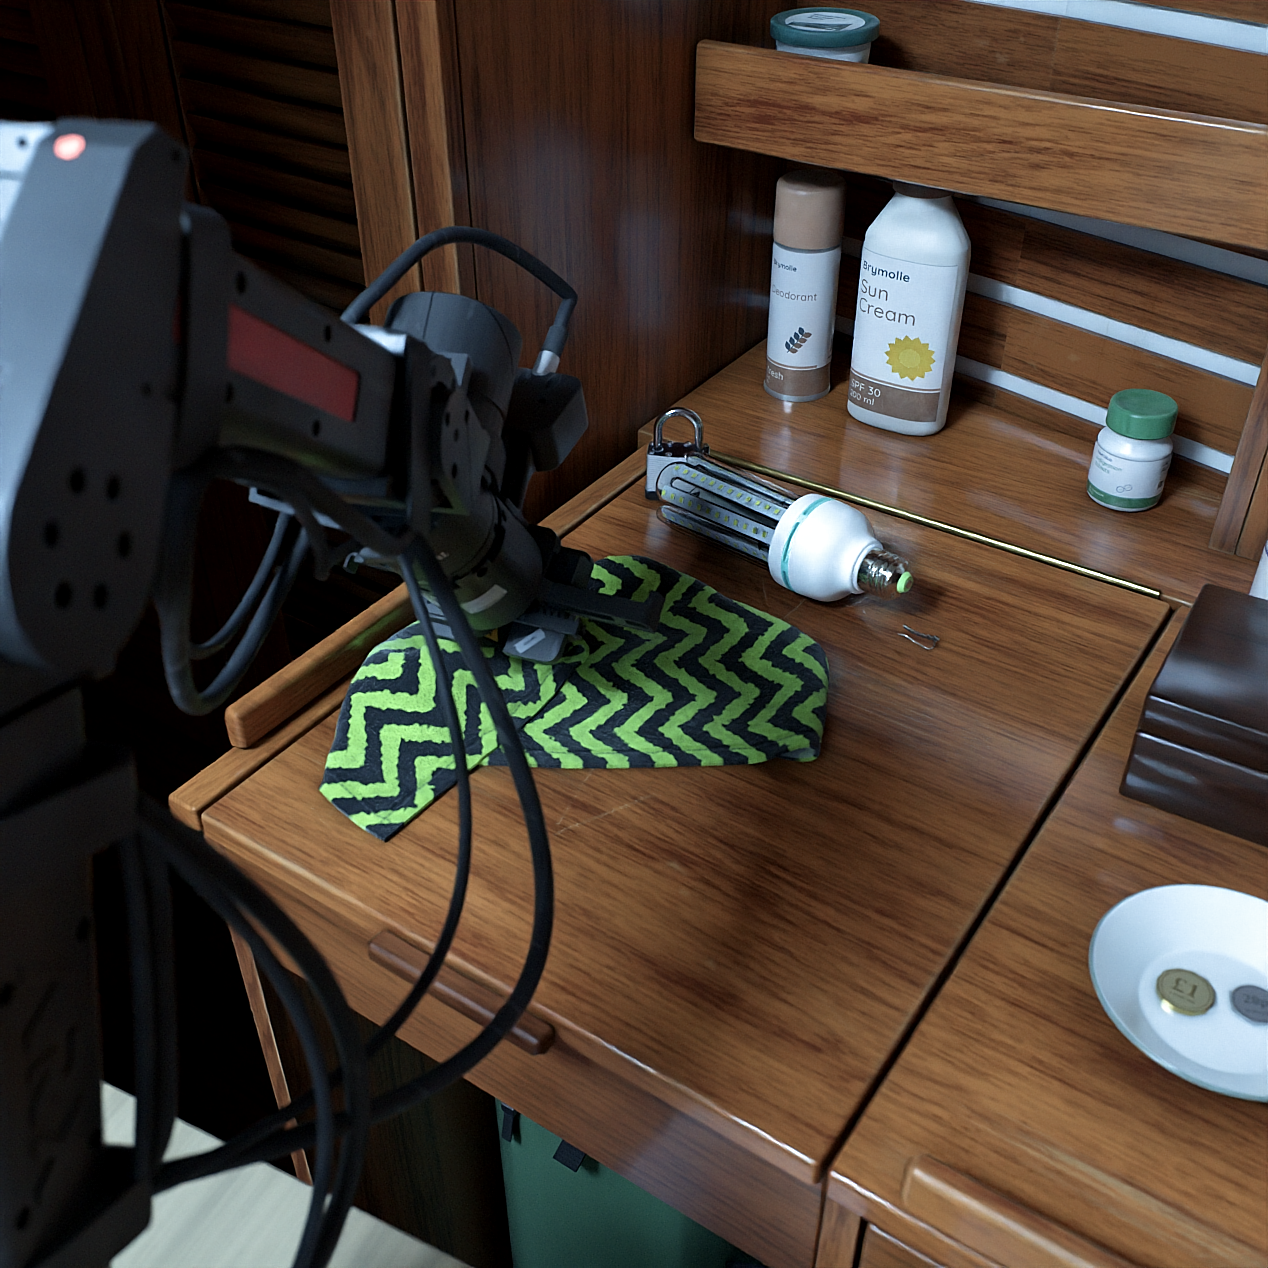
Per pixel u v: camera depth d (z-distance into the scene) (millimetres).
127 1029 1495
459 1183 1093
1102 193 782
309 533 391
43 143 285
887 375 955
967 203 955
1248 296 840
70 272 272
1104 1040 565
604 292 897
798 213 937
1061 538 867
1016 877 637
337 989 396
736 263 1032
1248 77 786
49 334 268
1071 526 878
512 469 659
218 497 1028
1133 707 734
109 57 843
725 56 873
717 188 971
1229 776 640
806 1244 578
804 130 867
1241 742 627
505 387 604
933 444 966
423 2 686
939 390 950
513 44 742
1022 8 872
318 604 1135
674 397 1023
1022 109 784
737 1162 576
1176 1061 534
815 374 1009
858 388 977
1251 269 837
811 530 778
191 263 337
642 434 989
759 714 721
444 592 508
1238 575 831
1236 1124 533
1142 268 883
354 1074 409
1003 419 994
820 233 943
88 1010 337
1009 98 785
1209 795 651
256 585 532
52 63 878
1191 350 888
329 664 743
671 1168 611
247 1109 1413
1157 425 852
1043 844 654
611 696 736
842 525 776
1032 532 873
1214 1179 514
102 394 281
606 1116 621
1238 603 698
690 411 874
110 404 285
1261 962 583
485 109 741
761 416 1003
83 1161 344
